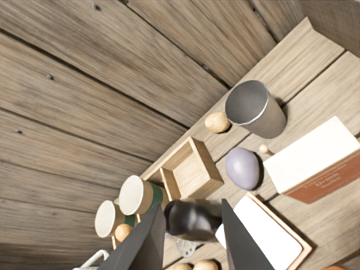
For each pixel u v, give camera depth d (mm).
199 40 440
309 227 332
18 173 528
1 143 457
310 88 405
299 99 413
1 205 586
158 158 649
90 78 429
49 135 483
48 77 395
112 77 438
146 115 528
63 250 872
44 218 685
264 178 408
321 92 388
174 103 530
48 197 622
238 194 433
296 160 265
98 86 441
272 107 360
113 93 462
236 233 64
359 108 338
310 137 262
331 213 319
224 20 427
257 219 368
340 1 276
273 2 428
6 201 581
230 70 513
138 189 540
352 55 370
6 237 695
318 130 258
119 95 470
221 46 464
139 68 443
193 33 427
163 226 86
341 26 328
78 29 361
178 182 537
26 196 592
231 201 437
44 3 320
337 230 306
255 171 387
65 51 378
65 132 496
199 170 507
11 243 728
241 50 485
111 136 539
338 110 360
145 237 68
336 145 240
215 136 519
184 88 509
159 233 80
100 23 365
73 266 1011
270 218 330
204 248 441
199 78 503
